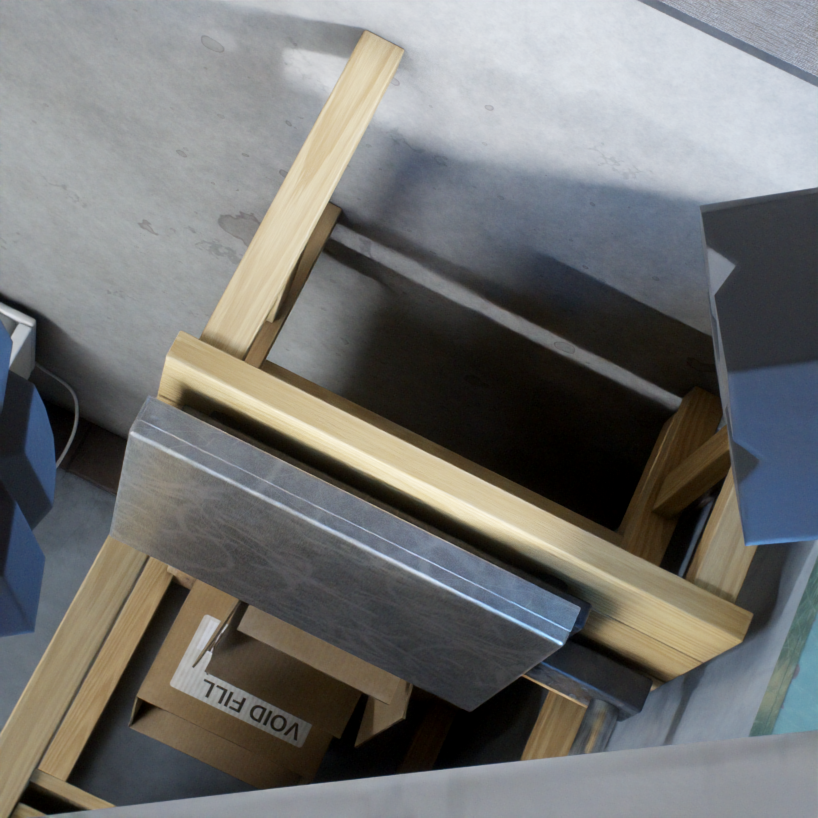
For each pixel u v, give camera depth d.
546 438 2.690
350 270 2.472
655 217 2.037
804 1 1.620
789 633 1.765
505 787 0.093
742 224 0.127
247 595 2.148
